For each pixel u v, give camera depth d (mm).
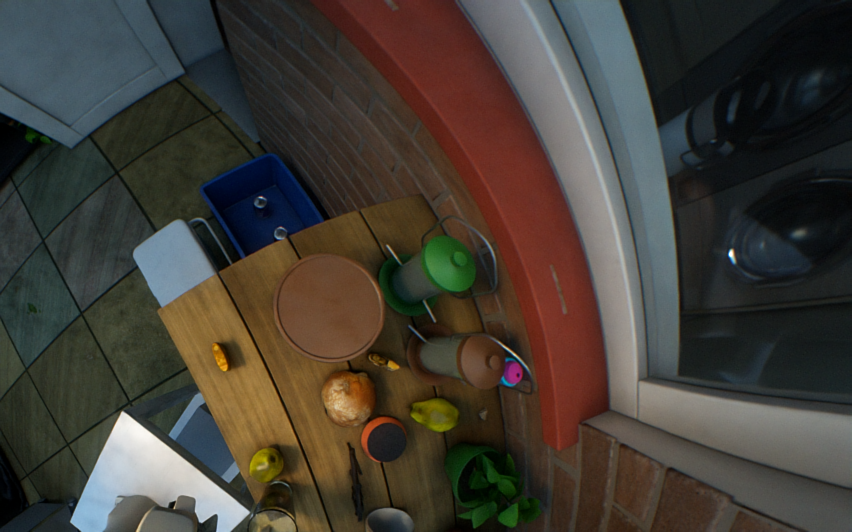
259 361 503
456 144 93
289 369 494
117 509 714
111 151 856
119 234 1130
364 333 327
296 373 494
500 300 253
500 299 252
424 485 509
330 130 305
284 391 516
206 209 986
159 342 1381
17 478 2203
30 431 1917
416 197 258
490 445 422
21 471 2146
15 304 1460
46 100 420
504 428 401
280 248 391
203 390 560
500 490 315
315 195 707
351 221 329
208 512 711
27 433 1935
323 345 353
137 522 679
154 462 688
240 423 571
